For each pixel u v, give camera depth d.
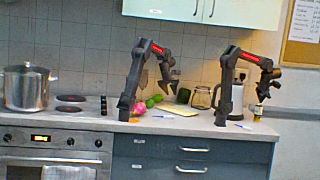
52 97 2.840
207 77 3.095
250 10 2.694
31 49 2.891
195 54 3.044
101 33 2.926
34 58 2.907
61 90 2.982
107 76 3.000
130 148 2.541
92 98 2.929
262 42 3.095
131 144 2.536
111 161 2.559
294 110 3.231
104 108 2.676
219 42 3.046
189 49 3.030
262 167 2.683
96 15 2.893
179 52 3.026
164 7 2.621
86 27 2.903
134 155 2.555
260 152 2.657
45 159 2.385
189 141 2.579
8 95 2.447
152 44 2.581
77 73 2.968
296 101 3.238
